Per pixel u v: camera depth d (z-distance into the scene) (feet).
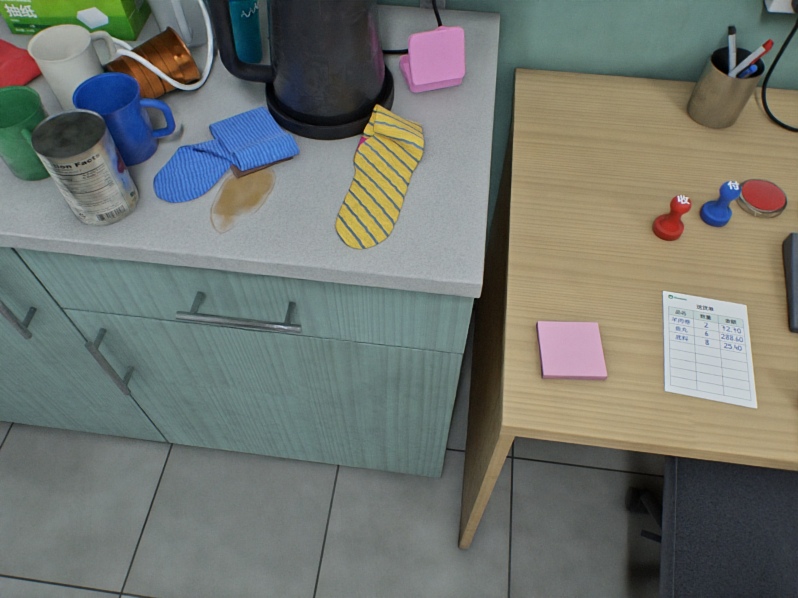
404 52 3.149
